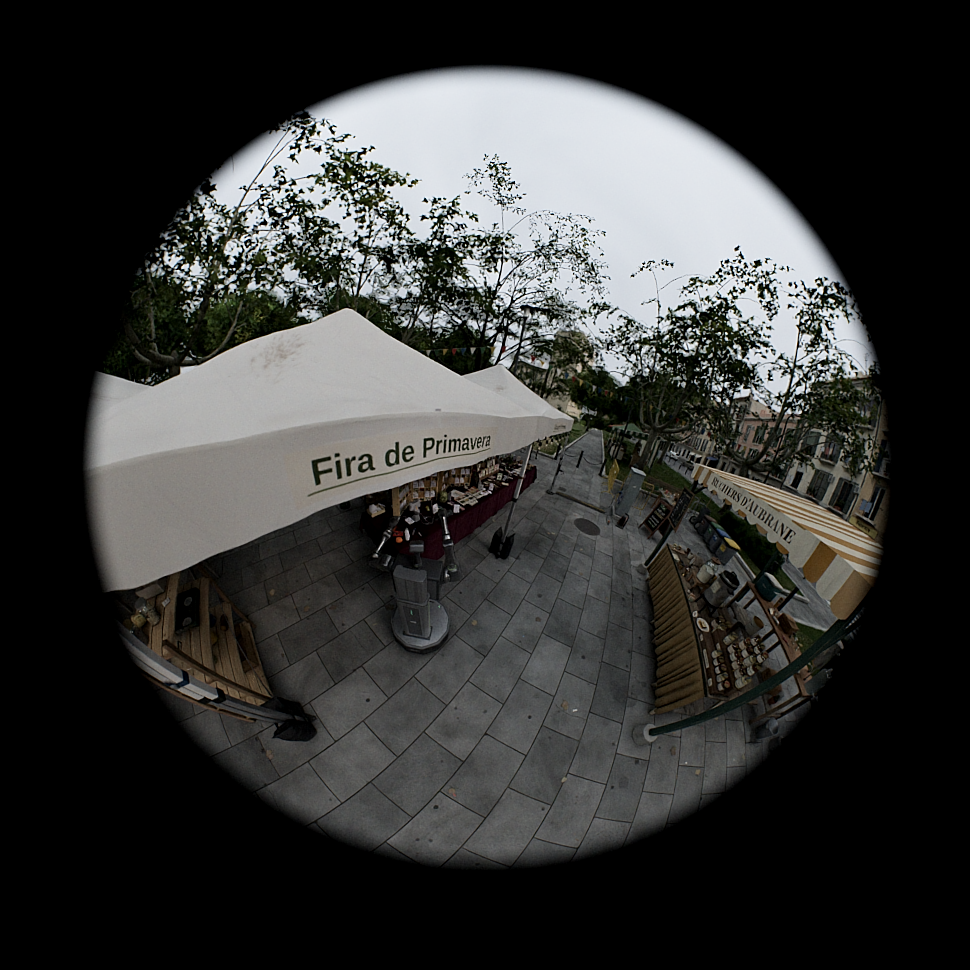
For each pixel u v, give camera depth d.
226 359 0.343
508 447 1.601
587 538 3.573
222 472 0.236
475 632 1.680
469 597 2.090
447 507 2.545
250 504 0.311
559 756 0.556
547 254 5.603
